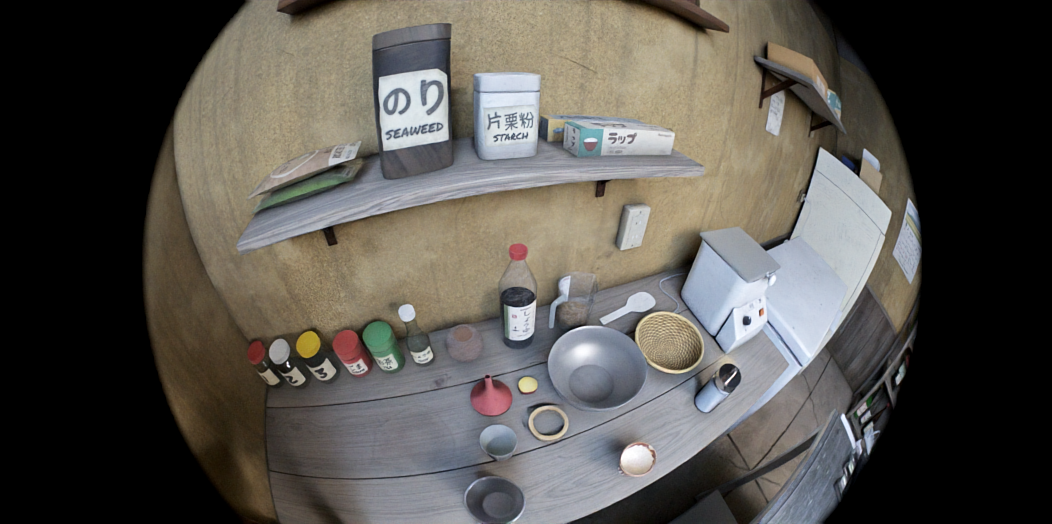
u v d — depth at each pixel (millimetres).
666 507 901
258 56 199
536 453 516
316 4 201
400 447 493
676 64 512
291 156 367
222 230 345
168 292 166
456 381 640
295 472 356
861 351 1020
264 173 351
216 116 205
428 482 441
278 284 491
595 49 452
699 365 675
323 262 519
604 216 725
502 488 420
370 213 313
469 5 332
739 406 560
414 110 303
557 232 703
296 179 287
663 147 465
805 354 606
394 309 665
